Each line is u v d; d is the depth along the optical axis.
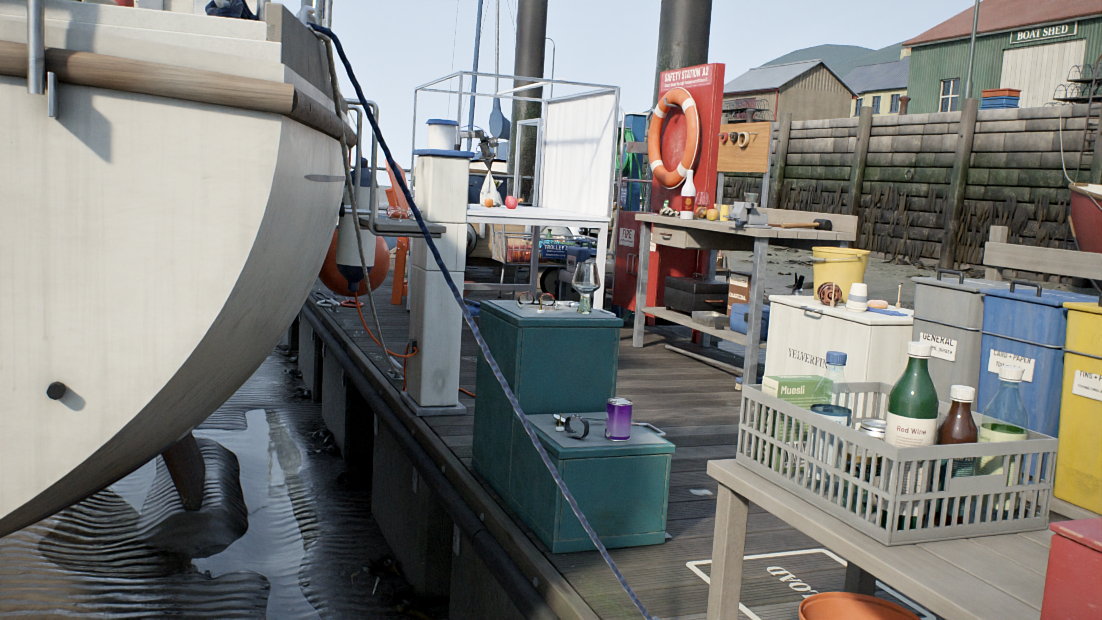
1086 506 3.160
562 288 7.490
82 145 1.344
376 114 2.733
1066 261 3.695
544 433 2.745
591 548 2.658
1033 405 3.354
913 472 1.391
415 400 4.120
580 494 2.622
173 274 1.411
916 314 3.892
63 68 1.303
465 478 3.233
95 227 1.365
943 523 1.426
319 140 1.841
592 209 6.275
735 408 4.523
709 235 5.509
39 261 1.345
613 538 2.679
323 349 7.420
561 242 7.925
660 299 6.290
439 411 4.042
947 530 1.430
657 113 6.666
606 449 2.632
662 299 6.295
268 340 2.280
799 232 4.788
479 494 3.079
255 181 1.434
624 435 2.695
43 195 1.335
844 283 4.483
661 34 7.344
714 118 6.177
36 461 1.380
